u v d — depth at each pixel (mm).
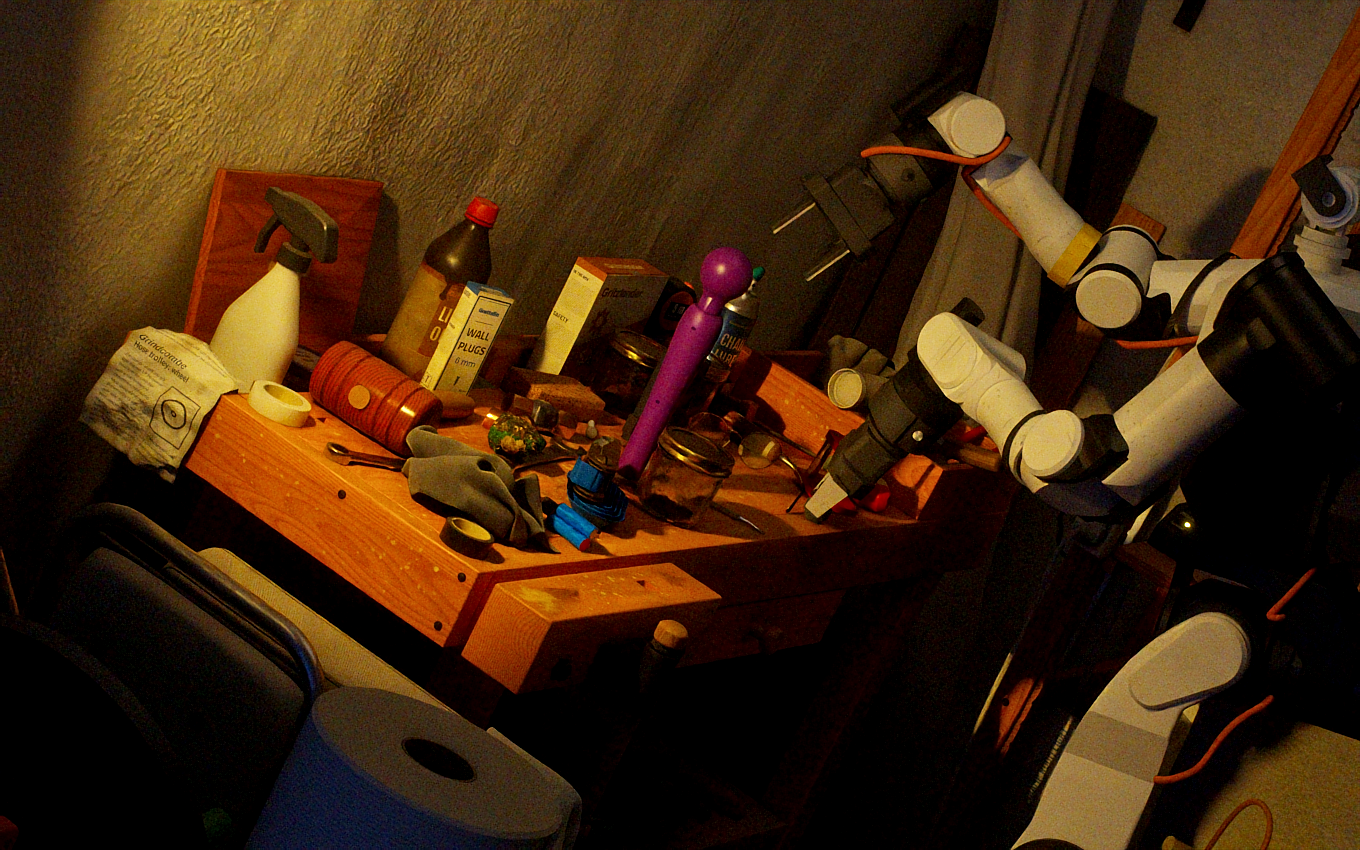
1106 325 4012
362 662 3253
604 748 3396
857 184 3979
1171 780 3786
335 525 3331
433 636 3282
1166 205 4895
